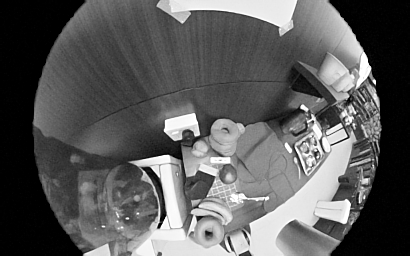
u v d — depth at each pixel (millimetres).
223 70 156
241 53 127
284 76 189
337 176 772
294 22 59
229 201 298
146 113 201
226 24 81
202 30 86
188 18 68
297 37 84
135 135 271
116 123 188
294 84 216
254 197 300
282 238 56
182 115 253
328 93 88
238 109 300
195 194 307
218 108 267
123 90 125
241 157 379
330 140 1248
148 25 60
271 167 356
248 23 79
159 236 165
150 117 219
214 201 278
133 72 107
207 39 99
